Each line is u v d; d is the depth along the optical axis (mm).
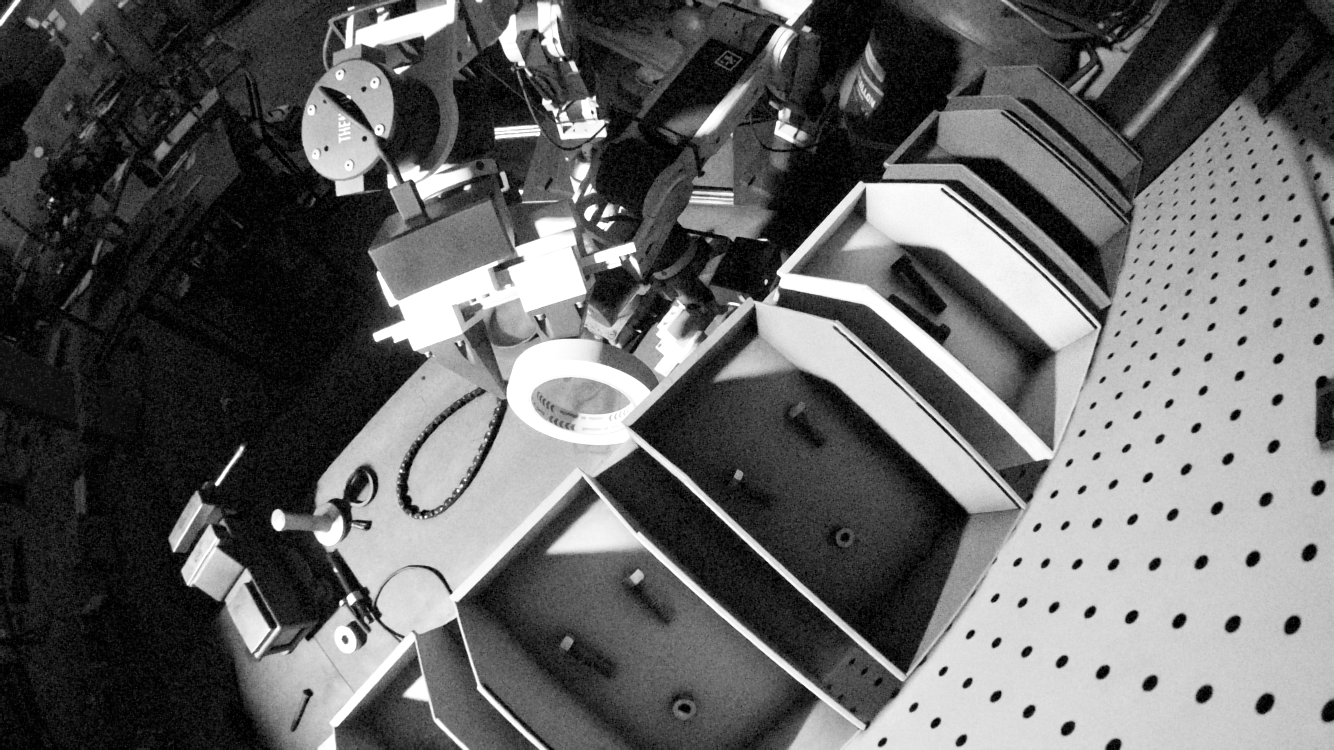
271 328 1502
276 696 525
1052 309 243
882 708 215
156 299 1905
